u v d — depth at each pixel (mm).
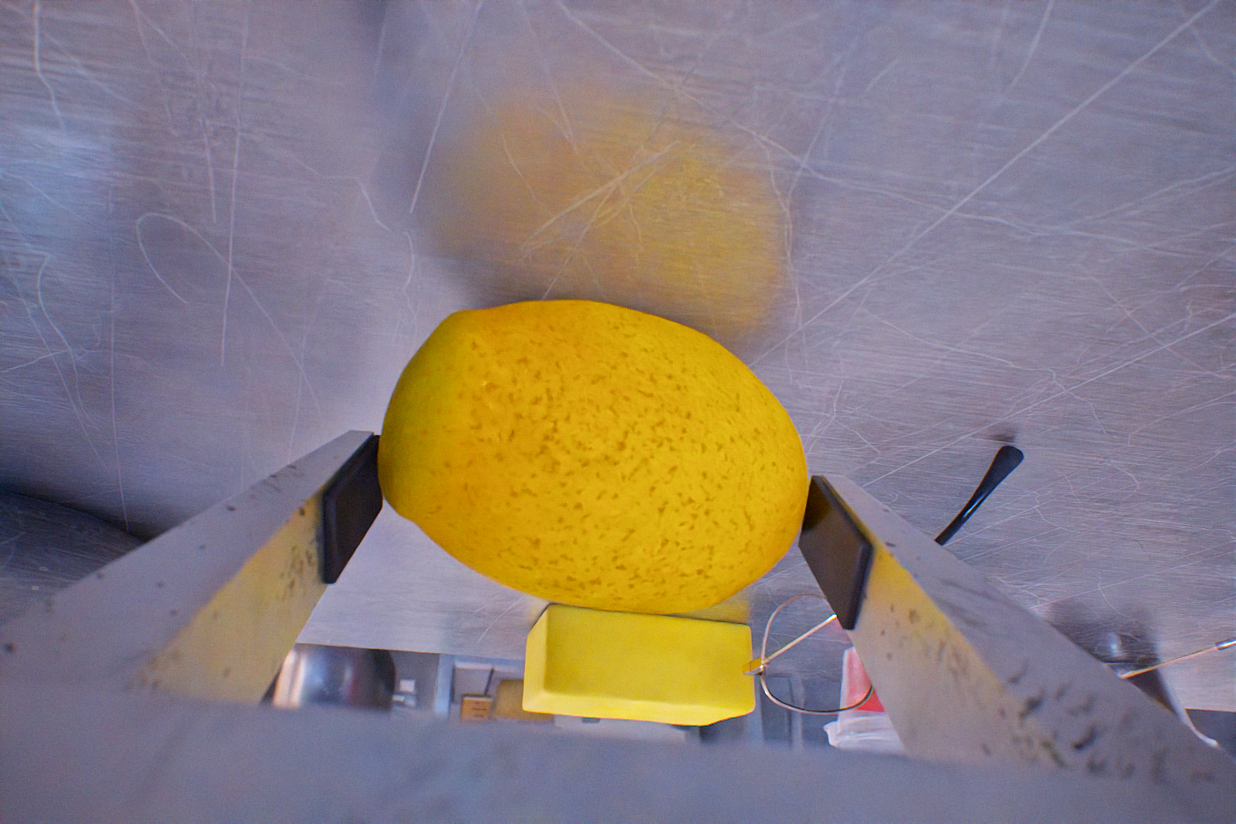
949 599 111
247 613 103
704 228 141
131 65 116
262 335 177
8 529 243
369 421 212
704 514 138
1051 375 179
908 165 127
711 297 159
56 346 185
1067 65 110
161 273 159
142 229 147
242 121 124
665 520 134
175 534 107
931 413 197
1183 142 121
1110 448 209
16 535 241
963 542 275
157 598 91
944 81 113
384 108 121
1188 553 276
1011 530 263
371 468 152
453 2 105
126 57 115
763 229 141
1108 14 103
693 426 135
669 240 145
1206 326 161
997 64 110
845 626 137
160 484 256
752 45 109
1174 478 224
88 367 193
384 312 168
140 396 204
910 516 256
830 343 172
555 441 128
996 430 203
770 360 178
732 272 152
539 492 130
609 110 120
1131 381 180
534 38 109
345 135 126
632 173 131
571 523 132
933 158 125
